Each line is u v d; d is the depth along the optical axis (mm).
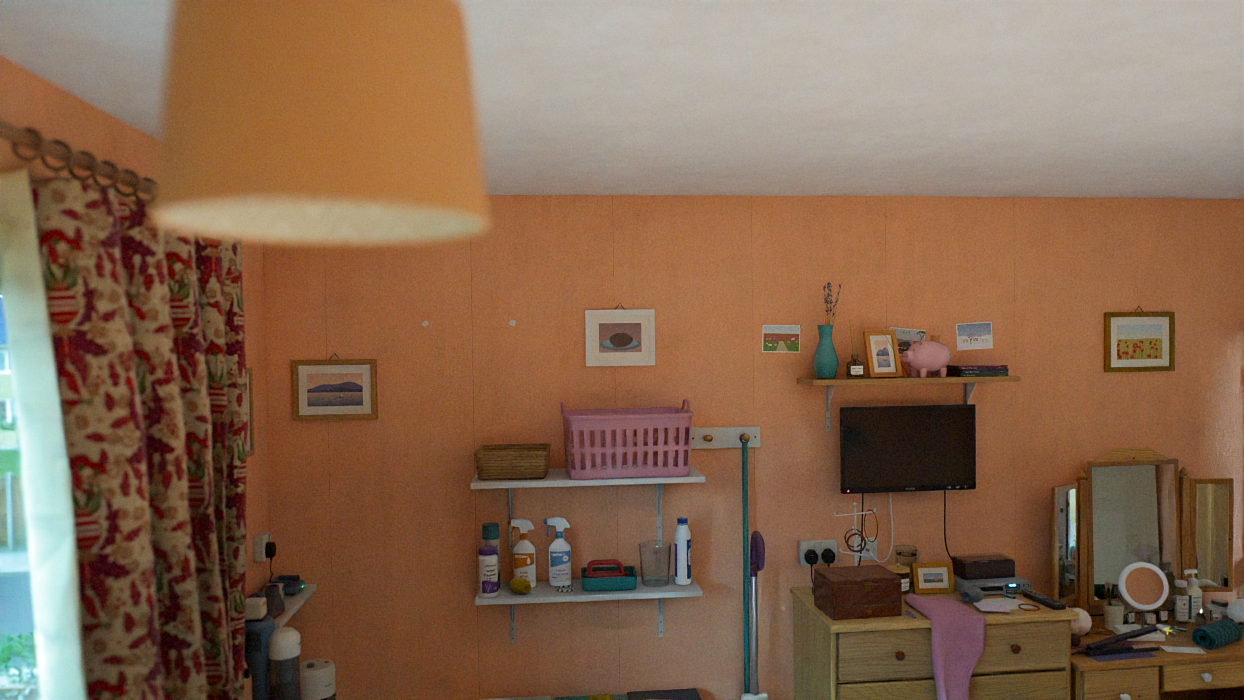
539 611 3166
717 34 1522
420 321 3111
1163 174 2872
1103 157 2593
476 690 3150
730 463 3223
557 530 3087
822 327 3122
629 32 1507
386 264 3097
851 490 3152
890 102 1972
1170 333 3361
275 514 3075
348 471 3096
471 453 3135
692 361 3204
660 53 1620
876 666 2801
